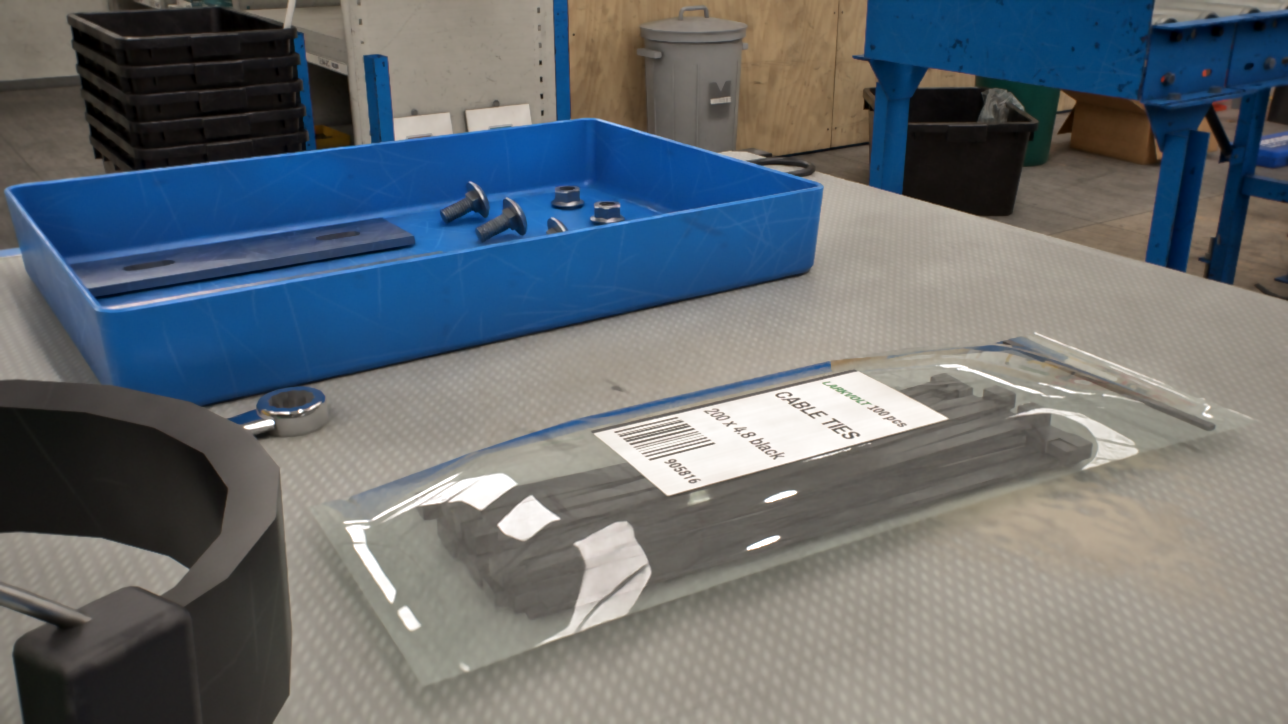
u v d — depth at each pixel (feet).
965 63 5.803
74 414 0.918
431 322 1.458
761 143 13.840
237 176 1.918
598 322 1.597
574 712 0.853
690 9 12.013
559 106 12.253
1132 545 1.058
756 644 0.927
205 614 0.656
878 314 1.621
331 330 1.390
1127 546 1.057
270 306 1.339
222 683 0.678
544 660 0.909
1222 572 1.022
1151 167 13.506
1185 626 0.949
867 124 14.650
